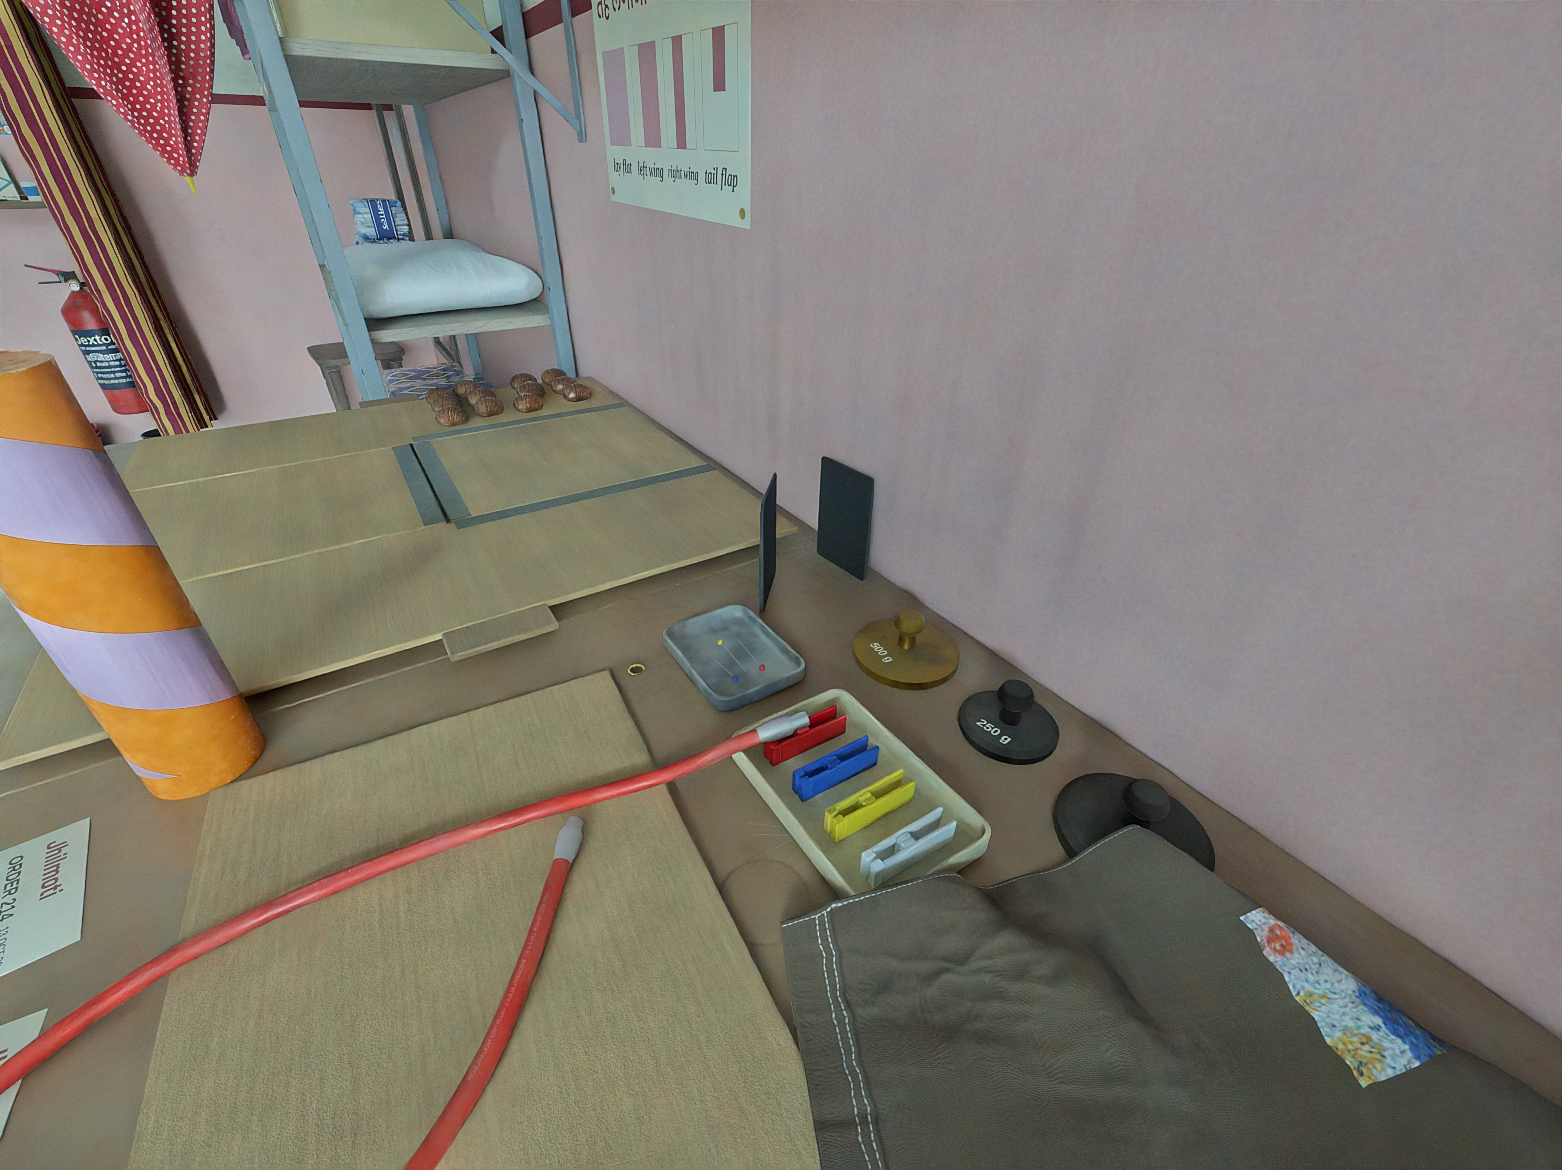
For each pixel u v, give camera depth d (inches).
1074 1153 9.86
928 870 13.86
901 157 18.09
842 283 21.54
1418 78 9.72
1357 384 11.29
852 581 23.63
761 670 19.12
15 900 13.23
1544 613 10.18
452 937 12.52
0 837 14.47
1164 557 15.02
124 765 16.21
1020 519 18.15
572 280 43.77
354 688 18.64
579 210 39.20
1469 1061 10.42
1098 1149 9.91
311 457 31.43
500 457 31.63
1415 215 10.14
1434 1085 10.13
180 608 14.23
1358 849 13.33
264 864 13.78
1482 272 9.73
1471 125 9.42
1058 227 14.93
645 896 13.25
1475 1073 10.23
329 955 12.22
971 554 20.09
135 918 12.96
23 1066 10.58
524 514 26.57
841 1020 11.43
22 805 15.19
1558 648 10.16
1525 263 9.36
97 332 87.51
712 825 14.89
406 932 12.60
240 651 19.05
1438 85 9.57
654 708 18.06
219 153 90.66
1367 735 12.63
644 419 38.26
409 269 43.29
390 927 12.68
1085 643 17.50
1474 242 9.71
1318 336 11.55
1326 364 11.57
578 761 16.22
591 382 42.48
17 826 14.72
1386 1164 9.79
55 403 11.69
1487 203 9.50
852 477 22.22
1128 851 13.14
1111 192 13.76
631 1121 10.15
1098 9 13.01
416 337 42.47
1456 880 12.09
